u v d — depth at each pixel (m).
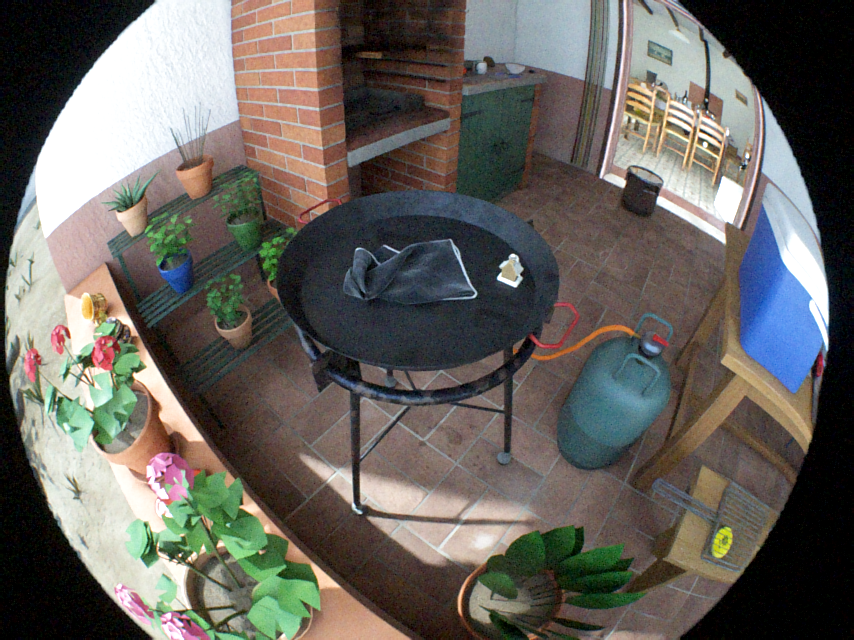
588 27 2.193
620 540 1.046
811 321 0.444
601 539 1.061
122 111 0.949
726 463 1.184
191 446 0.724
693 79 5.061
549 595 0.703
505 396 1.016
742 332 0.689
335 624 0.495
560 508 1.161
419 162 1.932
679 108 3.314
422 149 1.867
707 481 0.739
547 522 1.130
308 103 1.126
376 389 0.651
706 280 2.080
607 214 2.561
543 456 1.308
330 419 1.411
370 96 1.798
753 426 1.286
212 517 0.355
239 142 1.524
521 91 2.048
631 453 1.289
